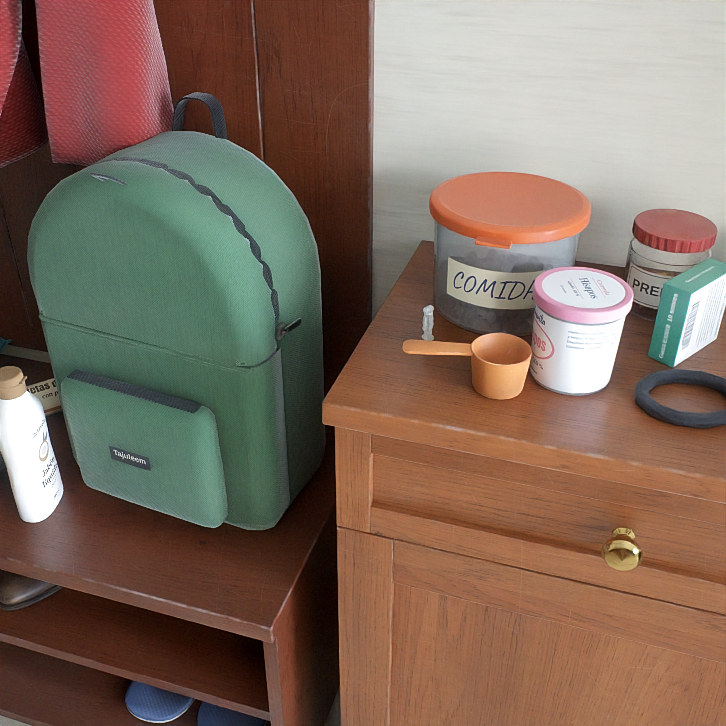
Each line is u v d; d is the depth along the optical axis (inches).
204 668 43.12
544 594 31.69
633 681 33.12
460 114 36.64
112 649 44.09
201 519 38.30
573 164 36.28
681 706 33.03
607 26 33.03
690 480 26.19
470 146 37.25
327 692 48.12
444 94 36.40
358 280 41.96
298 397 38.90
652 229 32.45
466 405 29.02
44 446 39.97
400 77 36.59
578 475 28.30
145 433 36.63
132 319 35.56
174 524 40.81
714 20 31.80
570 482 28.55
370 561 33.67
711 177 34.81
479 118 36.48
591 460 26.94
